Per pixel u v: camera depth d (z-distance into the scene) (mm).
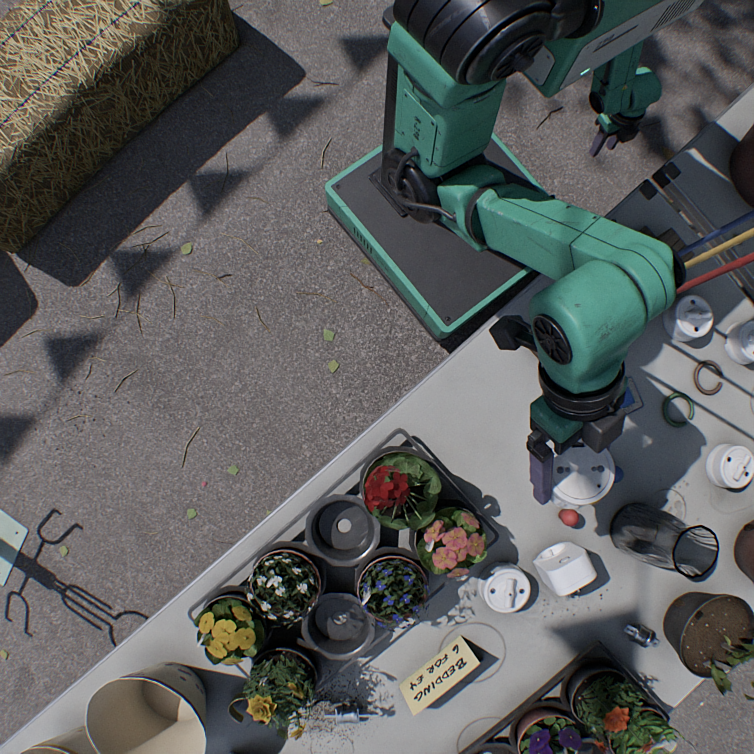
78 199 1627
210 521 1588
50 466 1584
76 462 1587
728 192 952
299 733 701
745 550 869
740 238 544
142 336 1611
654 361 931
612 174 1669
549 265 535
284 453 1603
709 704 1589
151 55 1378
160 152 1640
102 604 1566
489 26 377
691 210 962
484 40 387
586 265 447
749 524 898
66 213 1624
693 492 921
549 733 822
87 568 1571
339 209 1417
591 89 958
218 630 760
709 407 929
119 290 1616
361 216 1394
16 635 1552
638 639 879
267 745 882
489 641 901
